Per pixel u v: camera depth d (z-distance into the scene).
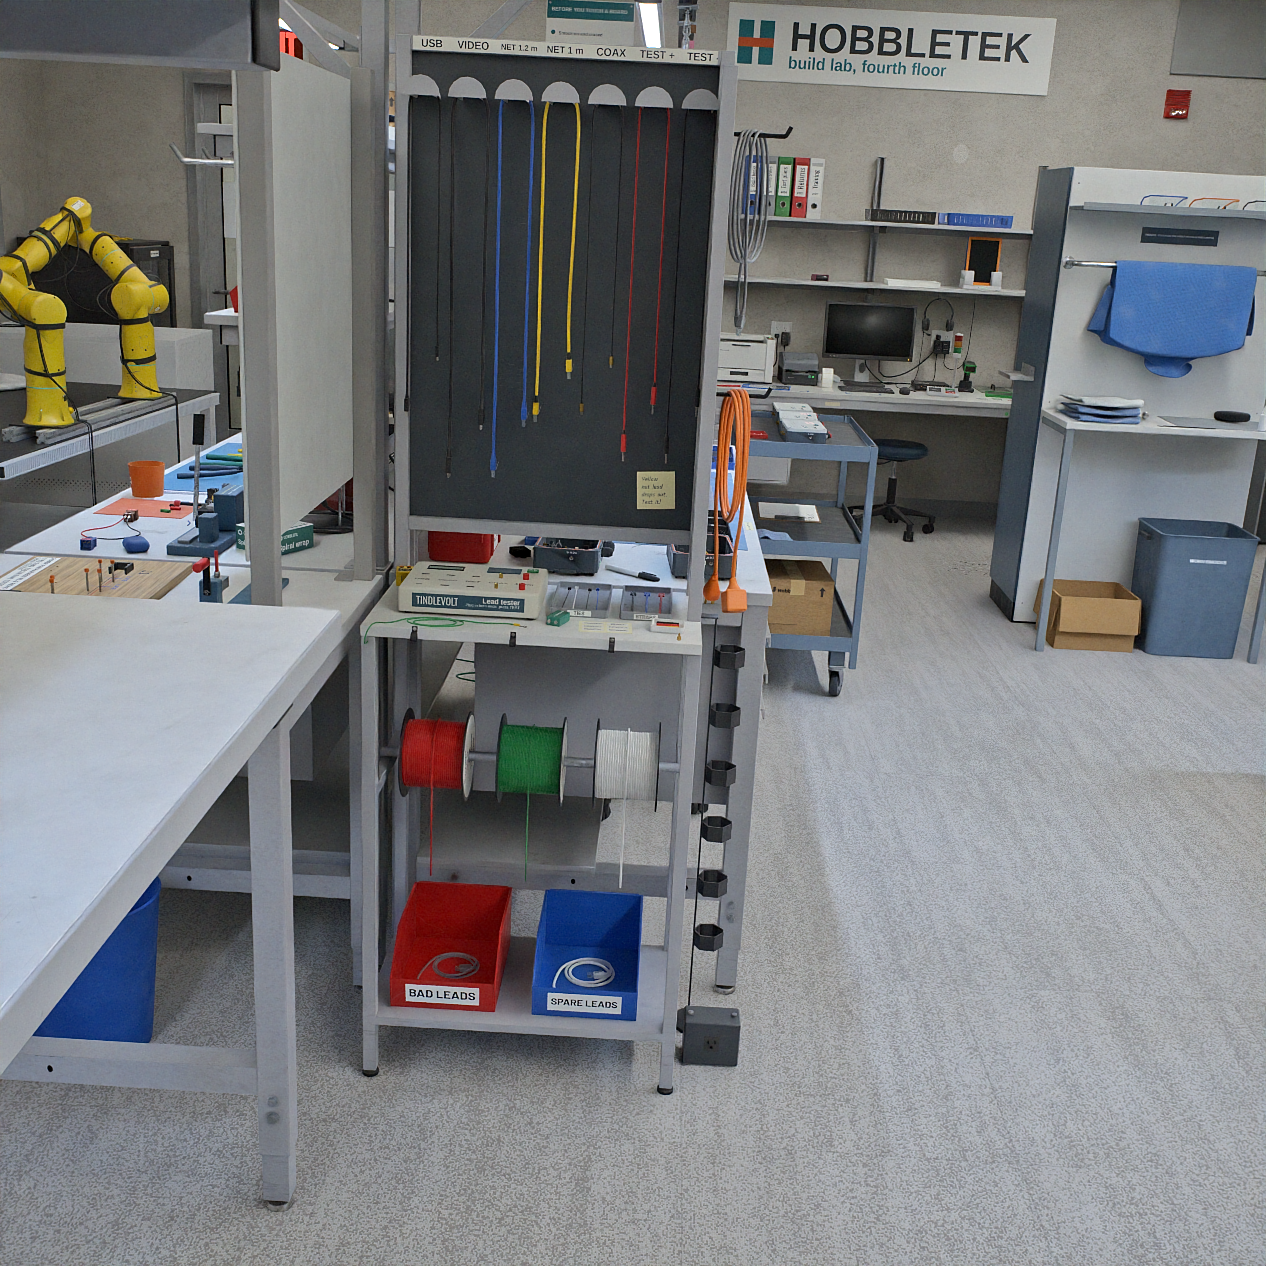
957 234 7.507
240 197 1.837
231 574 2.663
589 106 2.450
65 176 7.679
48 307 4.515
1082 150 7.485
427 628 2.391
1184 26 7.272
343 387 2.493
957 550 7.242
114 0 0.658
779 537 4.787
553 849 2.978
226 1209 2.284
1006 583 6.052
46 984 0.419
